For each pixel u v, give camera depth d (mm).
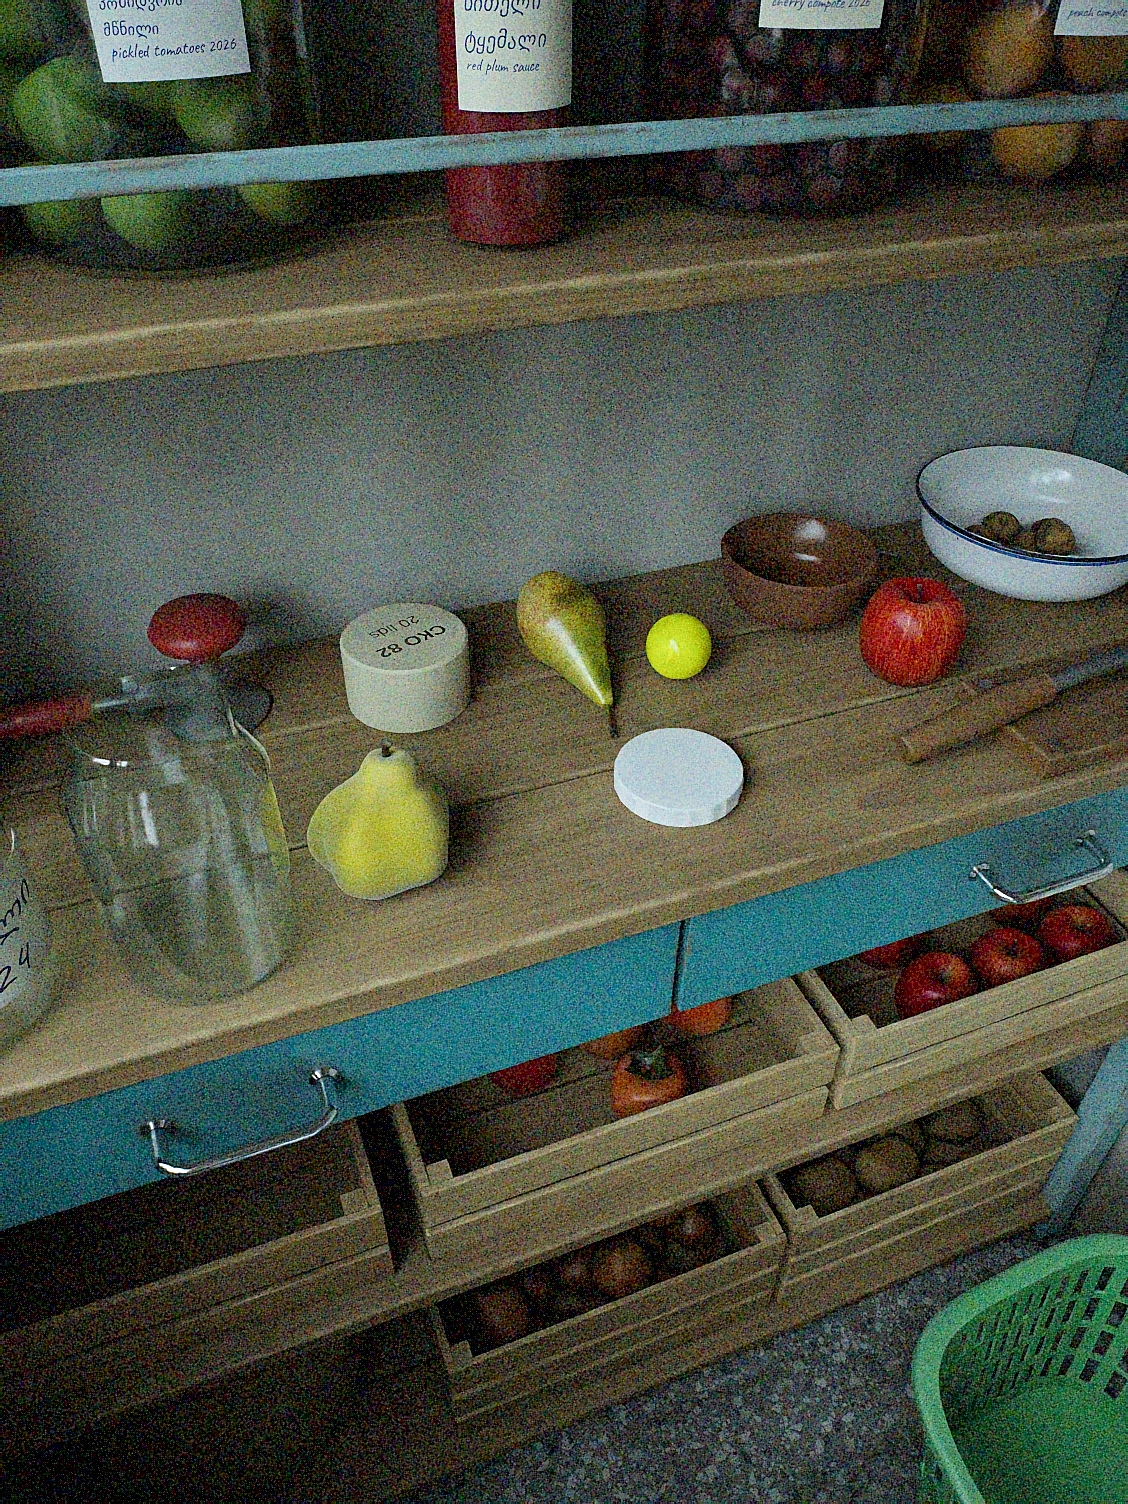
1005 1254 1383
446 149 464
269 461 781
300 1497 1110
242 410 753
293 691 823
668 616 820
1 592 766
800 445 944
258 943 637
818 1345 1297
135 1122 626
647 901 666
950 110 536
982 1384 1185
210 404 743
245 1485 1066
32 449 718
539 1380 1133
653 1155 930
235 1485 1057
